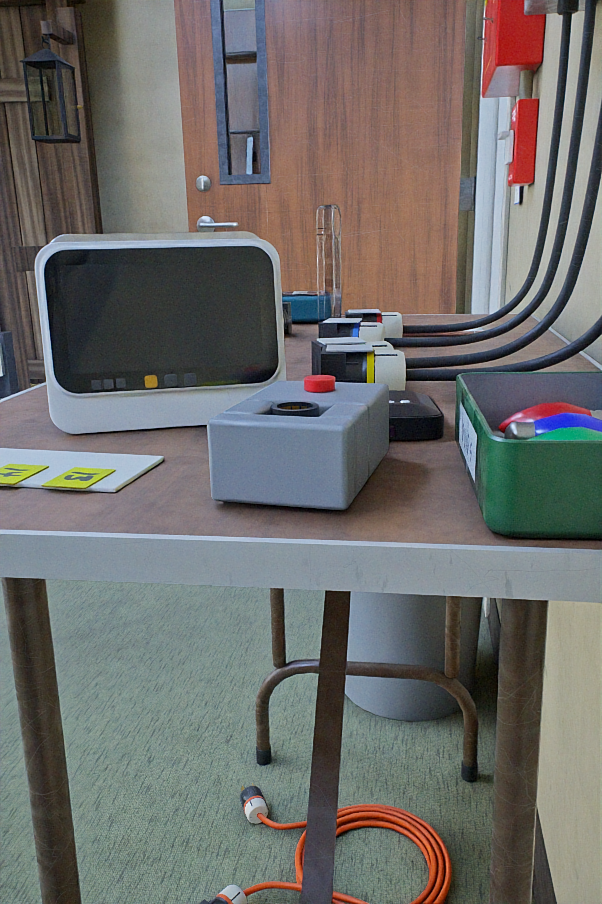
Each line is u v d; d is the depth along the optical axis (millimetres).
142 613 2027
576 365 771
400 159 2628
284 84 2628
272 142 2684
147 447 505
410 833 1257
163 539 349
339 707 628
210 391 553
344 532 352
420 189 2643
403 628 1488
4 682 1729
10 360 2811
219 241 541
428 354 865
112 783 1401
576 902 891
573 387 481
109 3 3329
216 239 541
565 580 327
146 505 394
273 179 2716
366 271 2745
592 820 813
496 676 1705
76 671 1764
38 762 506
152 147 3461
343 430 359
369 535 348
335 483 366
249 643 1864
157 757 1466
